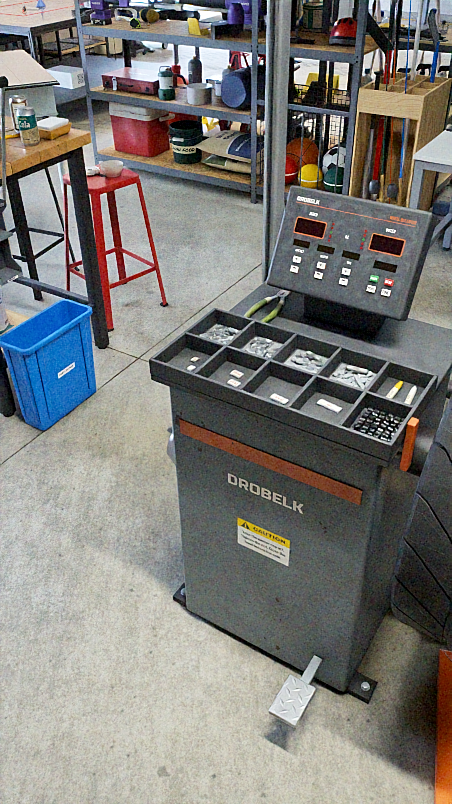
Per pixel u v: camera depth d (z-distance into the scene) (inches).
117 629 77.37
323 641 66.98
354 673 71.30
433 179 168.41
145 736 67.65
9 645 75.91
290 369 55.90
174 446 63.48
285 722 63.09
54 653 75.06
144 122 189.22
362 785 63.74
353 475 53.10
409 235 56.34
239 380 57.05
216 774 64.69
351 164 159.53
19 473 98.03
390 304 57.53
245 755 66.06
